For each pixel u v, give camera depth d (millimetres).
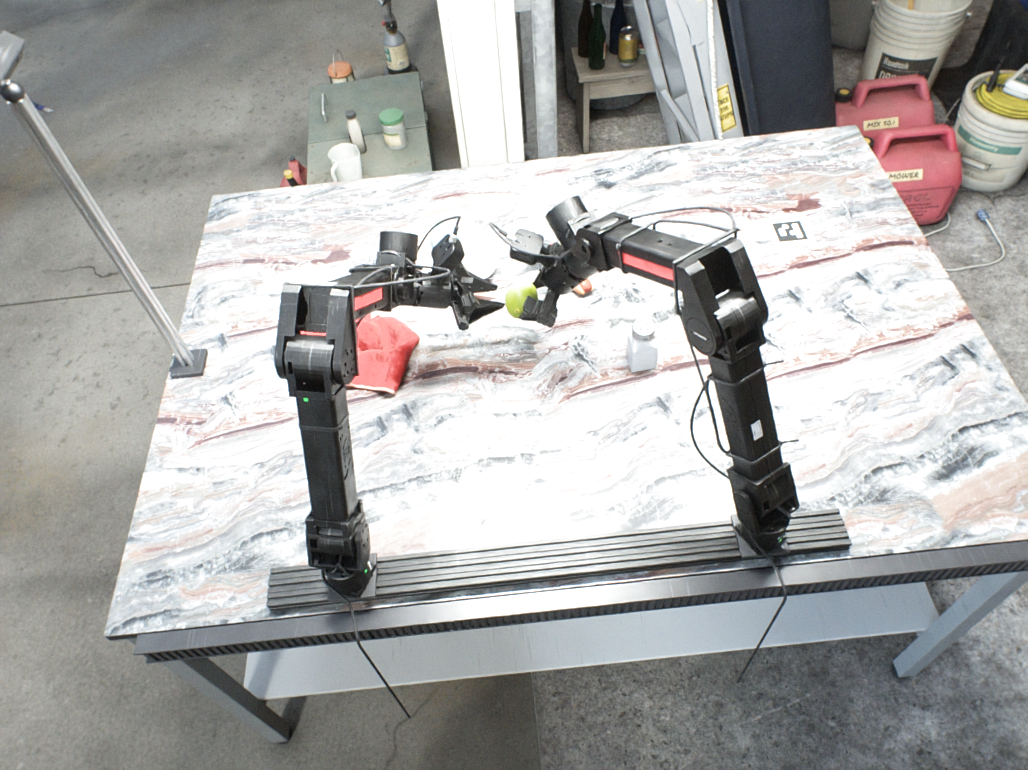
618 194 1642
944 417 1246
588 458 1247
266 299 1524
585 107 2811
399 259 1172
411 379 1373
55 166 1063
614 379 1341
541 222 1605
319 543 1027
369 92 2611
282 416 1344
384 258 1175
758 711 1706
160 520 1234
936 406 1260
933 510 1149
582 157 1728
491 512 1200
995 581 1309
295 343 909
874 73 2854
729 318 897
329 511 1006
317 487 991
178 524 1227
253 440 1317
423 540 1179
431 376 1374
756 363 939
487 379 1361
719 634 1586
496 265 1536
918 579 1124
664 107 2663
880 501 1164
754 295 924
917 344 1340
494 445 1275
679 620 1609
